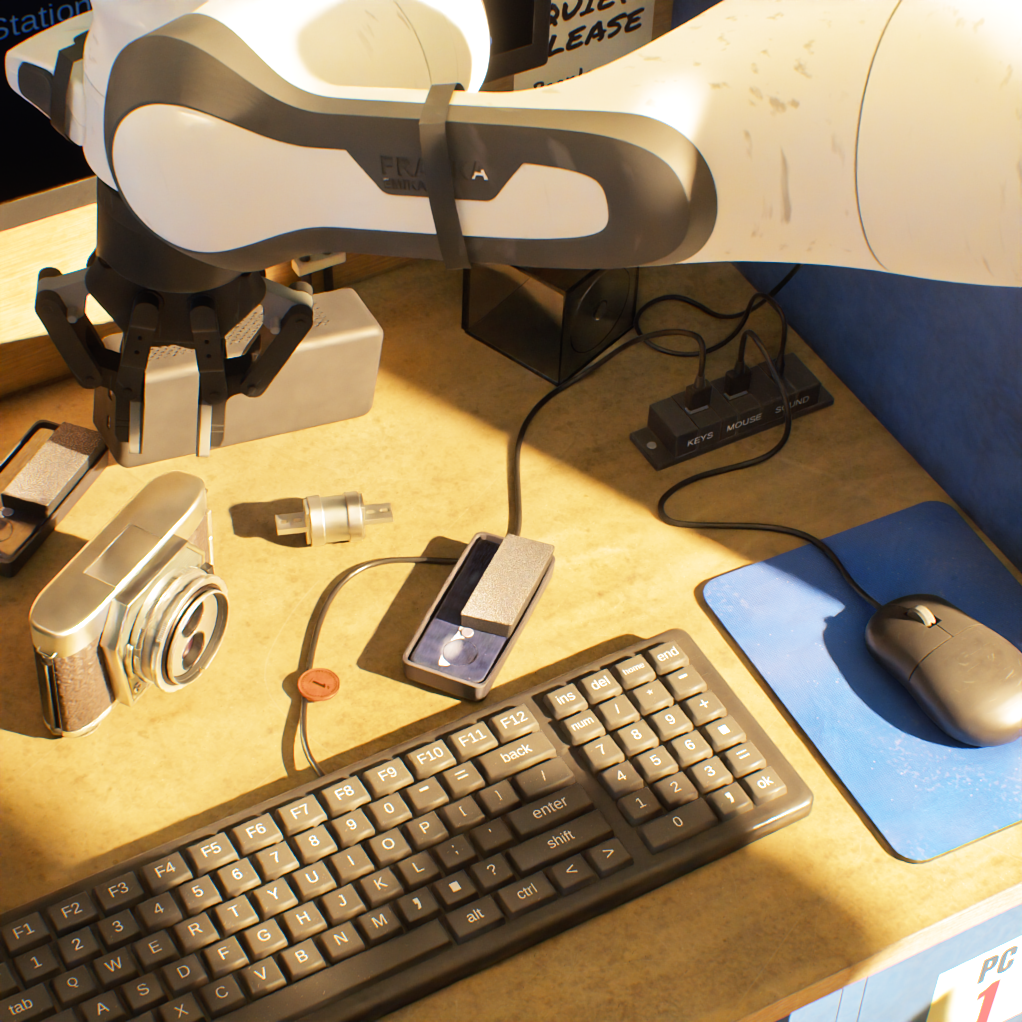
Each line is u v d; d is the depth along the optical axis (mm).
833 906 1330
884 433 1577
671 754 1375
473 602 1433
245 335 1498
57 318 1225
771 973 1300
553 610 1465
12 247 1494
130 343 1232
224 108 973
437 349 1614
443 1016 1275
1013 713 1385
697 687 1399
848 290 1565
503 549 1462
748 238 937
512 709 1380
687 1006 1284
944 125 883
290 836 1323
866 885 1340
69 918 1277
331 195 972
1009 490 1482
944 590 1482
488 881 1307
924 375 1521
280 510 1511
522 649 1444
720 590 1475
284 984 1265
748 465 1548
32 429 1531
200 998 1258
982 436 1488
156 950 1268
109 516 1503
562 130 920
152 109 983
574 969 1297
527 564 1454
